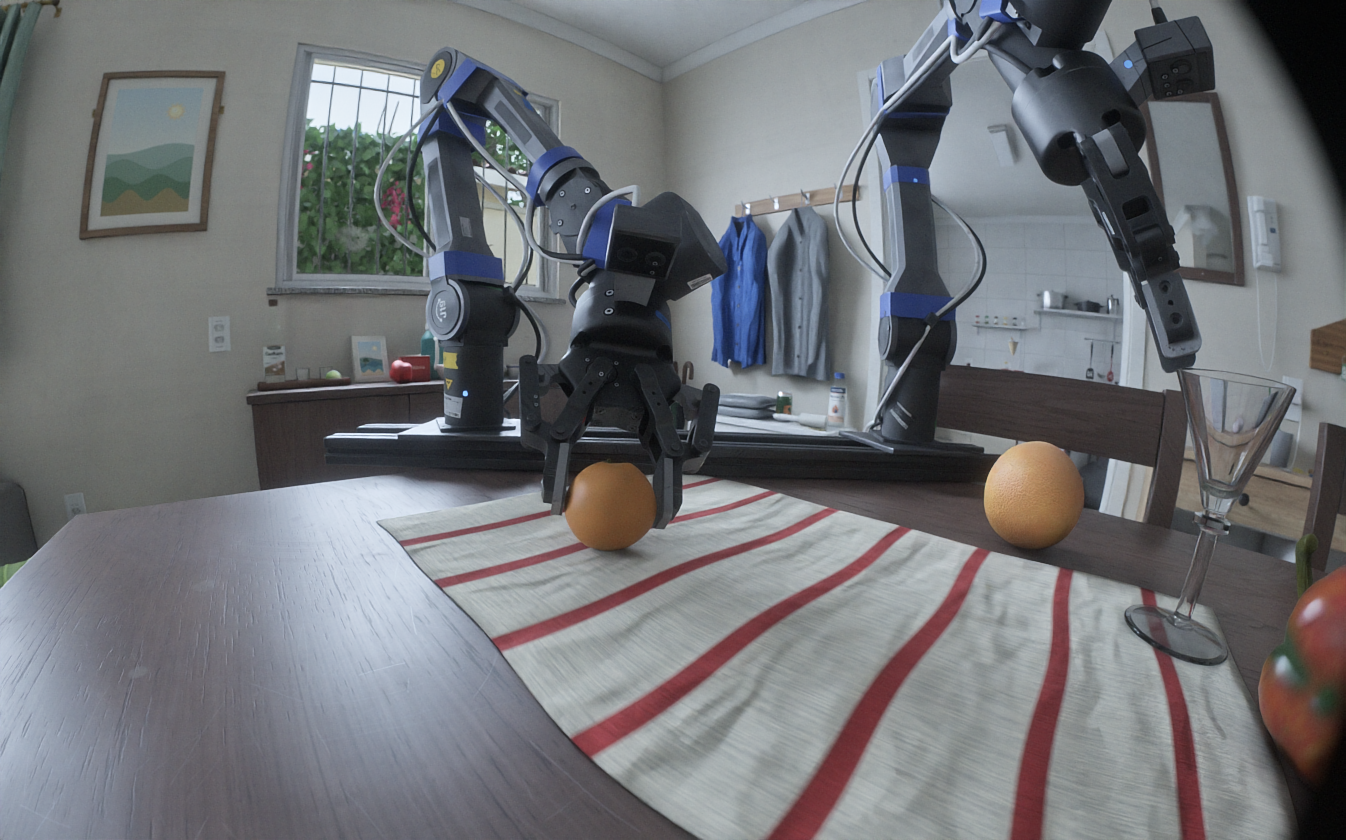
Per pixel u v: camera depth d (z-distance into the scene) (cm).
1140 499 81.2
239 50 111.8
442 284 45.2
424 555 25.8
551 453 27.7
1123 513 87.5
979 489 40.0
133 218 108.9
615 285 30.6
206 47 104.6
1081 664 11.9
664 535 29.5
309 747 11.5
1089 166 12.3
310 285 151.9
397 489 39.6
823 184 162.4
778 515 33.0
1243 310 45.6
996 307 331.9
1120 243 12.2
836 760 10.9
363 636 17.8
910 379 44.0
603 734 12.8
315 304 153.3
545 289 211.0
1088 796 6.6
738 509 34.7
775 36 158.1
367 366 159.2
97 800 7.5
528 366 30.6
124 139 98.9
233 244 132.0
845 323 167.9
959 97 167.7
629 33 180.2
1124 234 10.8
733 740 12.2
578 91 192.7
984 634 15.7
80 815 6.8
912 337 43.0
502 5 157.6
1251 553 15.1
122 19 82.2
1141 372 78.6
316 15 122.2
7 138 68.7
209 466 141.9
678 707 13.9
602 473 25.5
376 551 26.4
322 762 11.1
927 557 24.2
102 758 8.9
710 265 31.4
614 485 25.0
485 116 45.4
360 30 133.4
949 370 50.2
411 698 14.3
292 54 123.0
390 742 12.2
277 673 14.7
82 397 111.5
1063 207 239.9
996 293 329.1
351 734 12.4
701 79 197.8
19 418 98.3
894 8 111.5
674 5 154.9
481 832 9.4
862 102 137.1
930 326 41.3
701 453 28.2
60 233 95.2
